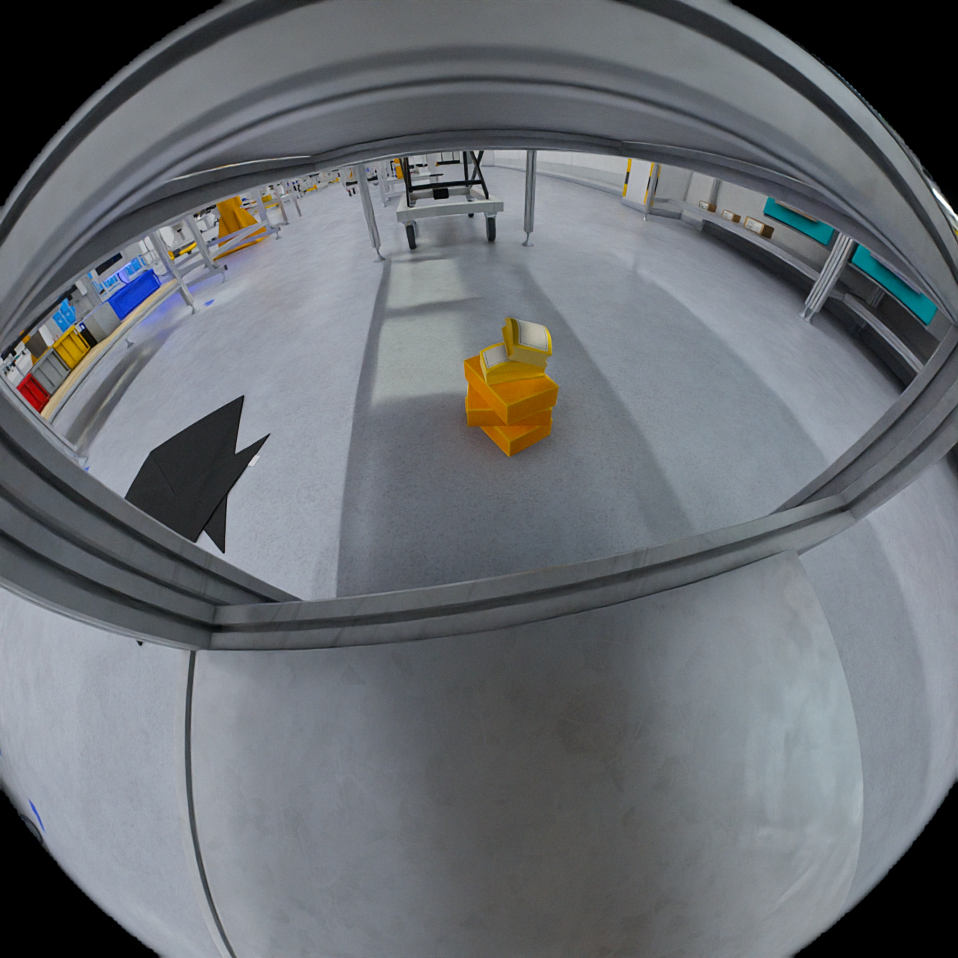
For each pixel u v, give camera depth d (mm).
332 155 416
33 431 71
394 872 109
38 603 74
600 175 3022
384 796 136
